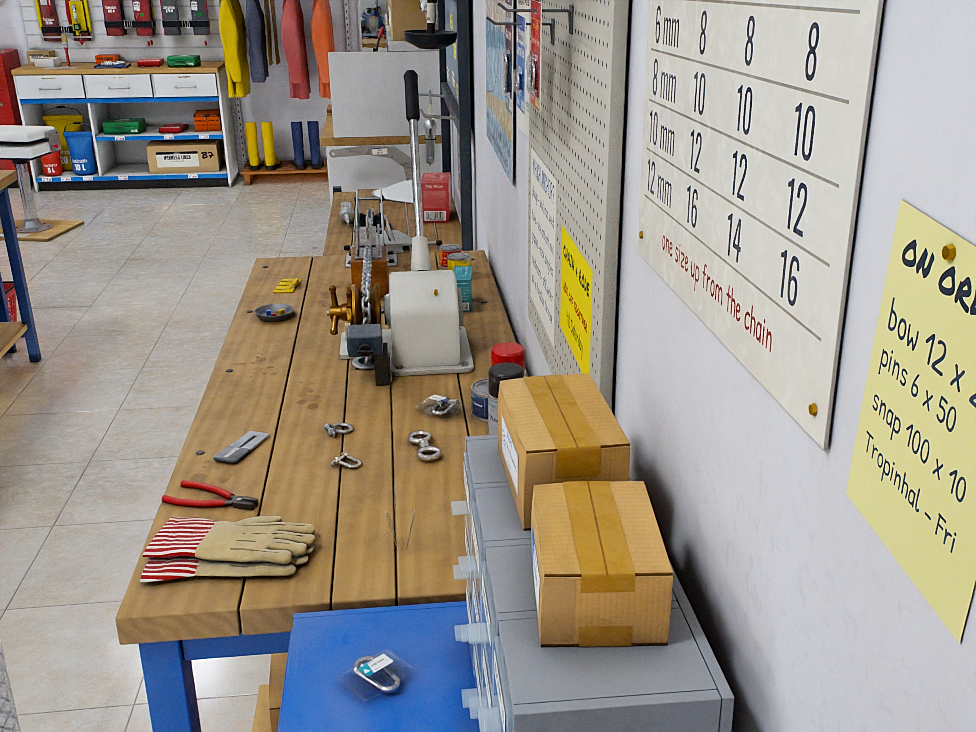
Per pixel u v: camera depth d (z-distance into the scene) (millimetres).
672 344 1130
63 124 7945
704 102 959
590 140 1407
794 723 826
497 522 1127
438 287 2312
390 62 4762
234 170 8177
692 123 999
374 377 2296
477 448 1292
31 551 3201
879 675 672
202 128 7927
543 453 1077
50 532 3303
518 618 967
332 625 1445
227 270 5939
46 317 5208
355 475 1872
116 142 8205
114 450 3831
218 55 8033
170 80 7605
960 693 575
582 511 992
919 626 616
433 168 4971
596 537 949
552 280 1801
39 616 2893
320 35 7497
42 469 3700
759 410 867
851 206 665
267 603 1512
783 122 771
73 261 6124
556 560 917
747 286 865
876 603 670
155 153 7871
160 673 1554
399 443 1990
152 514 3398
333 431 2011
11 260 4466
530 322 2317
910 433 612
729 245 906
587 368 1507
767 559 866
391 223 4225
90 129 7789
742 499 922
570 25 1506
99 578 3060
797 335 762
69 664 2699
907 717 638
